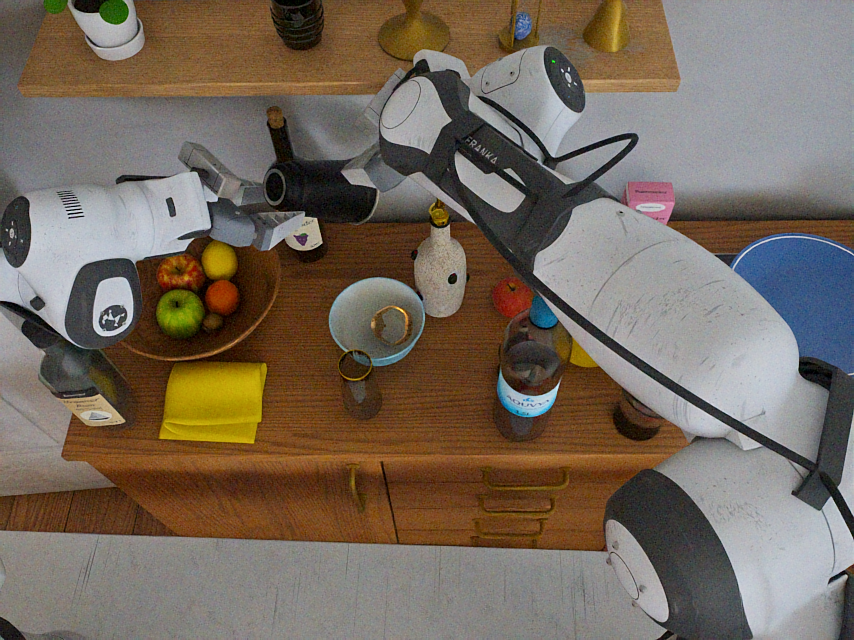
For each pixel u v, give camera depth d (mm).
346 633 1044
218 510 1403
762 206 1324
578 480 1240
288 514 1425
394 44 897
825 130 1161
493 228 547
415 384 1164
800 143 1186
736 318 436
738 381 430
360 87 884
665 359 449
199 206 791
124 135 1177
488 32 920
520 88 692
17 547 1112
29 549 1110
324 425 1132
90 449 1118
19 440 1673
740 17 983
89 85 885
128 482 1257
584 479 1235
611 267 496
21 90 891
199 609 1064
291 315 1231
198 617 1058
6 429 1616
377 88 886
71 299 766
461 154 585
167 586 1080
